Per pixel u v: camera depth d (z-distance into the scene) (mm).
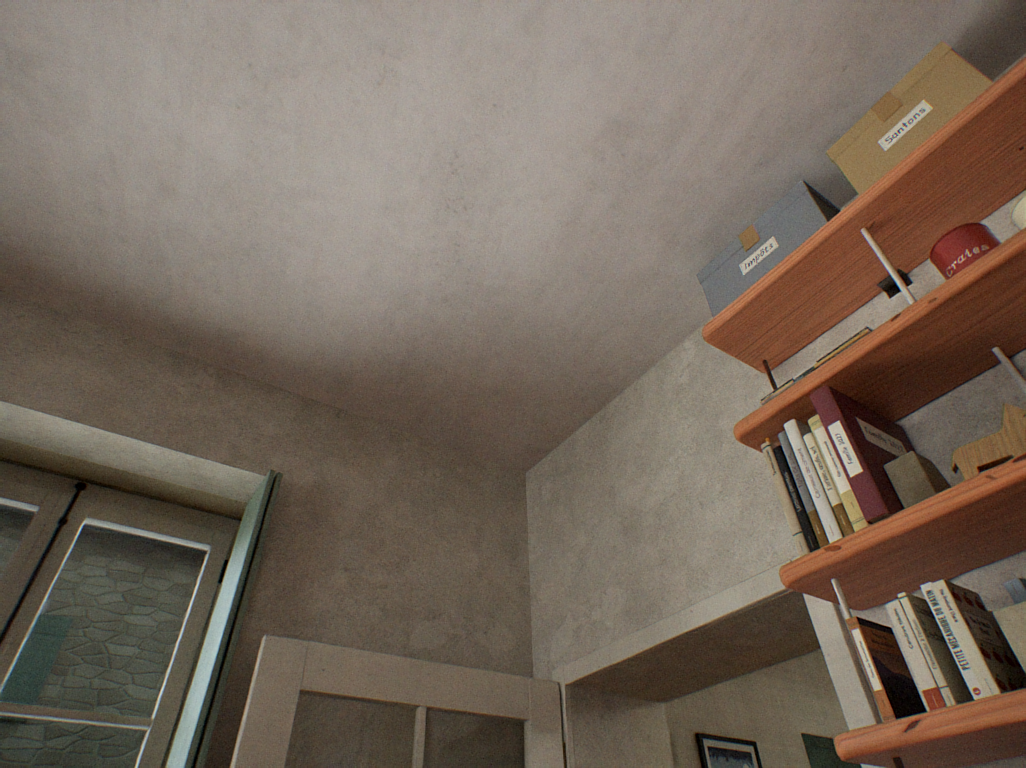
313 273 1868
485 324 2041
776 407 1341
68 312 1960
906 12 1368
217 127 1525
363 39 1383
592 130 1554
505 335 2081
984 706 851
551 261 1855
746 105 1515
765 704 2725
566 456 2483
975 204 1345
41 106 1477
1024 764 997
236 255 1812
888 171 1317
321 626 1846
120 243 1771
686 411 1979
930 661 960
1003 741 909
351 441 2292
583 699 1977
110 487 2046
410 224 1747
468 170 1627
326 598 1903
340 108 1497
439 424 2437
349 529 2081
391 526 2179
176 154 1575
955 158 1262
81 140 1542
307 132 1540
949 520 1003
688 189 1685
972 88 1221
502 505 2529
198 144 1556
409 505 2273
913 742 910
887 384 1282
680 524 1824
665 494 1923
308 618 1838
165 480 2024
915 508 1021
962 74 1252
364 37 1380
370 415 2385
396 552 2131
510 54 1414
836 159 1473
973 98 1211
